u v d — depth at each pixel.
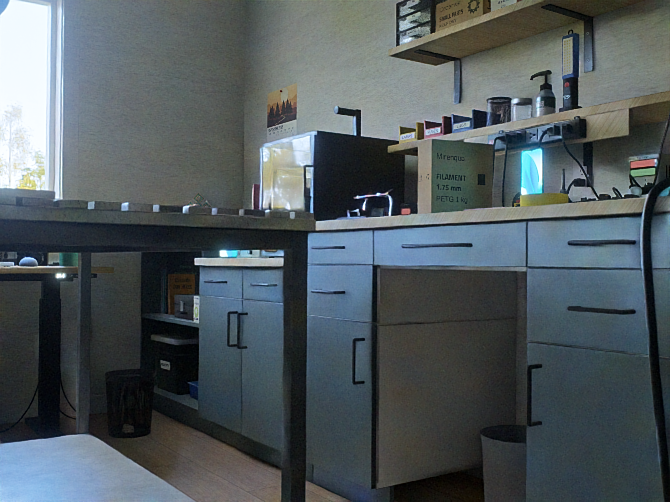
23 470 1.899
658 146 2.111
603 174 2.259
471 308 2.401
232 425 2.914
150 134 3.889
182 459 2.864
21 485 1.773
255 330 2.771
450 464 2.343
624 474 1.492
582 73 2.327
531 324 1.693
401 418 2.231
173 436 3.237
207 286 3.123
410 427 2.251
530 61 2.500
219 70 4.118
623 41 2.209
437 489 2.512
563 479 1.614
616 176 2.222
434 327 2.309
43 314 3.178
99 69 3.740
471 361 2.399
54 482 1.799
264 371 2.710
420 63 2.963
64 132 3.624
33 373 3.549
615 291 1.515
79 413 2.300
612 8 2.218
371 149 2.784
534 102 2.483
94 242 1.089
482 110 2.680
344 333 2.299
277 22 3.910
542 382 1.665
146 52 3.880
